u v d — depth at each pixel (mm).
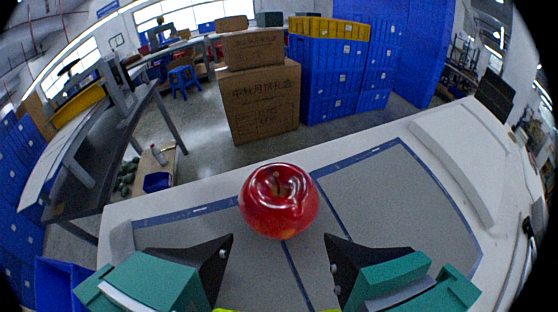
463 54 2045
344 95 1404
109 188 332
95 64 349
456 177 176
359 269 54
